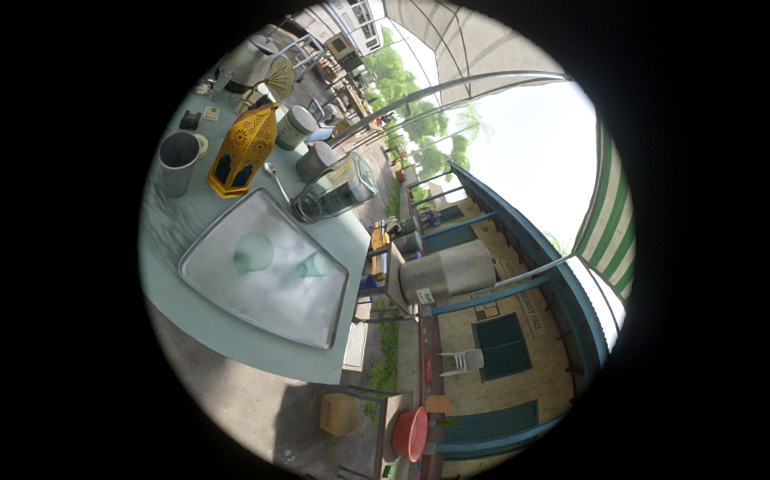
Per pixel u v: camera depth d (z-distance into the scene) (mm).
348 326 398
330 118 992
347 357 588
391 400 575
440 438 1263
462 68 1345
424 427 545
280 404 465
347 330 388
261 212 256
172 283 73
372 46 3325
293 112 264
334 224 498
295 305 273
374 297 1961
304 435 415
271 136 155
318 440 450
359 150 3319
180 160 74
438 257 618
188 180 94
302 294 300
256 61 115
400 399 645
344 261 489
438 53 1792
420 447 398
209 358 286
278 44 849
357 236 619
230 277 169
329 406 658
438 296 589
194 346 243
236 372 376
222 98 131
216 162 133
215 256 152
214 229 157
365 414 925
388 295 532
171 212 81
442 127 15935
